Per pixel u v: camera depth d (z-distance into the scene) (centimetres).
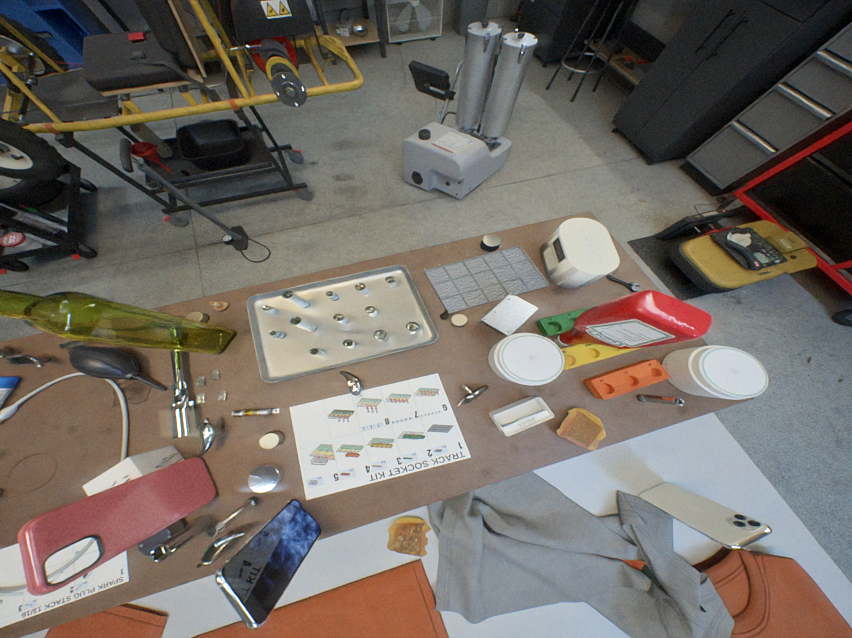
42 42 111.3
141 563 33.5
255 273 149.7
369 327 45.1
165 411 40.3
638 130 175.5
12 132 85.8
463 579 39.0
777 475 113.8
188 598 39.6
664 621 35.7
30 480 36.8
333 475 37.2
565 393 41.5
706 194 173.5
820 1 101.3
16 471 37.2
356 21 228.1
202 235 159.4
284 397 41.1
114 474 31.9
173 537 30.5
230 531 34.7
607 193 173.4
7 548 34.0
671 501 40.7
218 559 33.7
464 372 42.7
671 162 184.4
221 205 168.1
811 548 42.2
